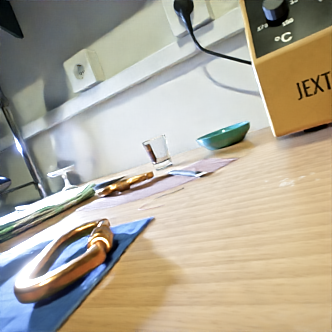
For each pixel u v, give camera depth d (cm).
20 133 86.6
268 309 9.1
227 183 25.7
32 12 76.5
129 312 11.7
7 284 20.0
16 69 85.7
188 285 12.0
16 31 78.2
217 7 55.4
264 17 28.8
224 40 56.6
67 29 73.0
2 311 15.9
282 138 37.8
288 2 27.7
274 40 27.4
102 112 75.7
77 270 15.3
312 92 26.5
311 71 26.0
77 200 45.4
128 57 67.4
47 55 78.6
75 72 71.2
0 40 85.2
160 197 29.9
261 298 9.7
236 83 58.0
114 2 64.9
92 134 79.6
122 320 11.3
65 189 66.6
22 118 91.0
